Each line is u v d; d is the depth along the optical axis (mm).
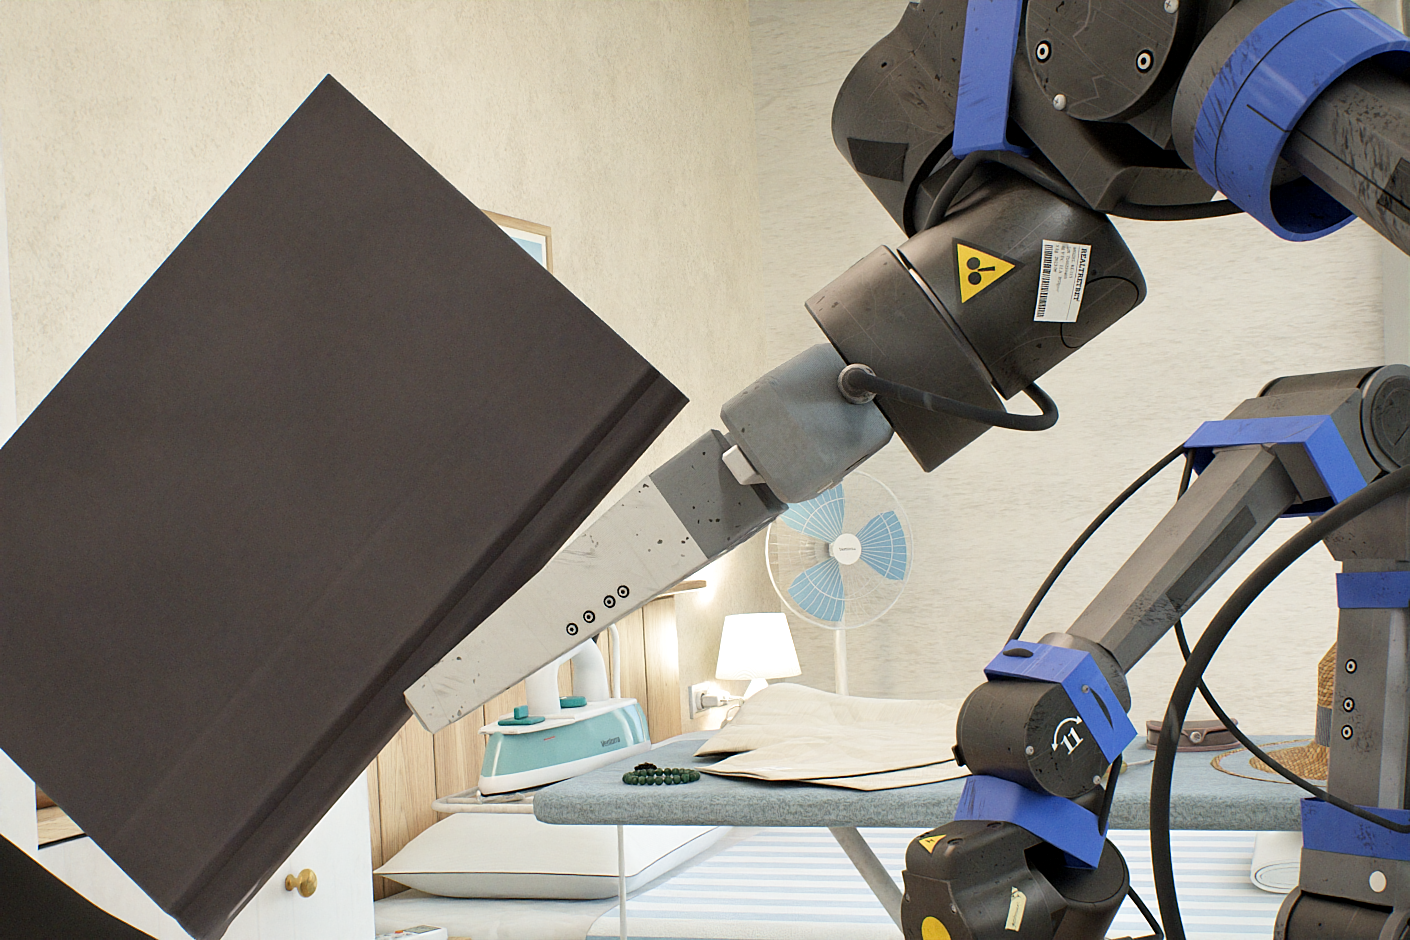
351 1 3545
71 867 2037
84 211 2820
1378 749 1091
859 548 5223
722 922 2951
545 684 1984
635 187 4740
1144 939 1068
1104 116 538
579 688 2096
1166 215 555
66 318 2771
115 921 1494
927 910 965
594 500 615
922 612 5431
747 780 1797
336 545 615
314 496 617
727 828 3605
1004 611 5349
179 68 3051
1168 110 530
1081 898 975
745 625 4906
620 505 578
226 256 625
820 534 5195
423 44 3788
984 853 955
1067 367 5279
